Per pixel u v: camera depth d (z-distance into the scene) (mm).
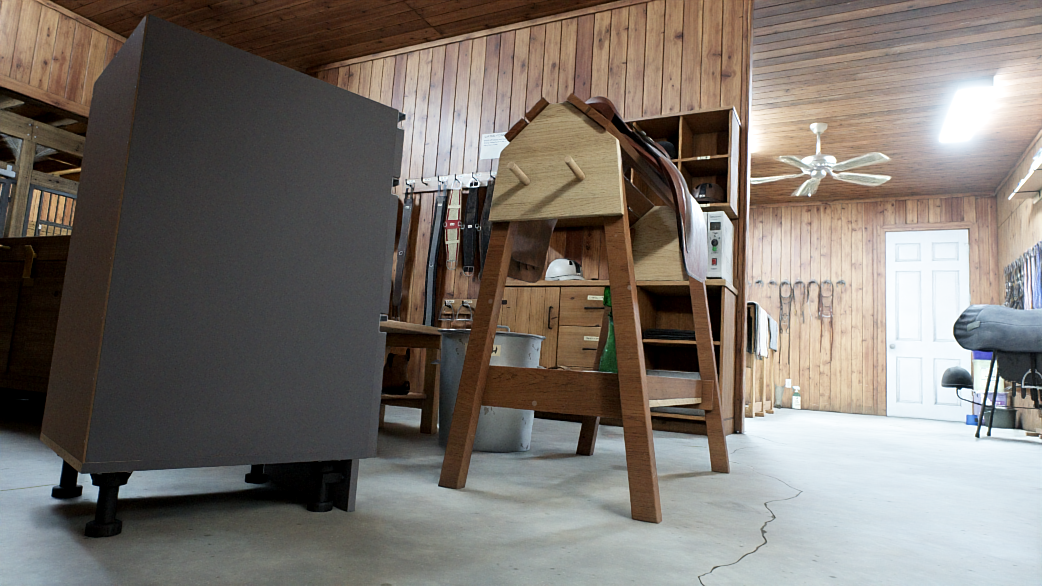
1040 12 4356
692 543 1158
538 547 1066
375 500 1343
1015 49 4833
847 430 4801
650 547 1112
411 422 3153
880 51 4986
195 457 1039
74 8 5132
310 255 1192
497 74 4946
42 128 8248
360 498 1353
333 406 1211
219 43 1094
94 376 950
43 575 794
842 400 8570
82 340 1049
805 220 9091
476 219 4773
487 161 4878
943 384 5268
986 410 7015
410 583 852
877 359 8449
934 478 2307
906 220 8516
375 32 5198
